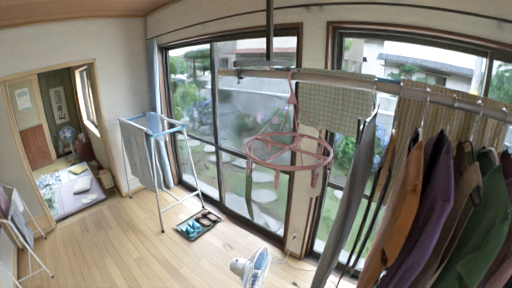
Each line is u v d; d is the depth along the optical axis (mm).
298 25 1181
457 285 312
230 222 2314
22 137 2874
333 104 982
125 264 1654
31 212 1610
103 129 2297
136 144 2045
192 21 1745
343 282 1547
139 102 2542
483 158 418
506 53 552
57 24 1450
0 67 1105
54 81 3673
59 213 2044
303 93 1066
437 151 542
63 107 4023
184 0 1726
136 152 2092
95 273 1486
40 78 3377
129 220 2229
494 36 543
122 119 2195
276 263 1794
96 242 1836
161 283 1531
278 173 665
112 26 1955
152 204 2547
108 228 2059
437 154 537
